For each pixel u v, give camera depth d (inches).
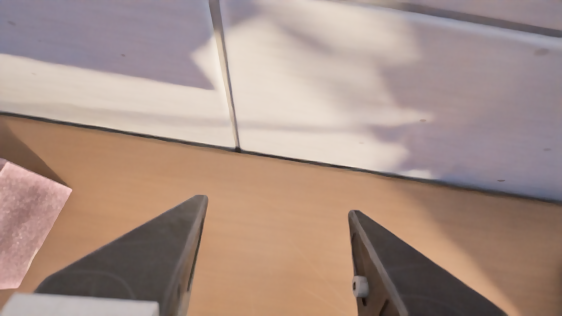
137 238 3.72
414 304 3.30
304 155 9.28
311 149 8.78
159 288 3.04
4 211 6.88
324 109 6.64
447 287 3.63
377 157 8.65
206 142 9.41
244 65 5.60
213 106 7.21
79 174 8.89
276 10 4.33
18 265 7.84
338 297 8.55
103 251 3.43
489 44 4.37
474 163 8.13
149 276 3.17
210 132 8.66
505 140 6.80
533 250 9.21
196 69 5.91
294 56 5.18
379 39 4.57
